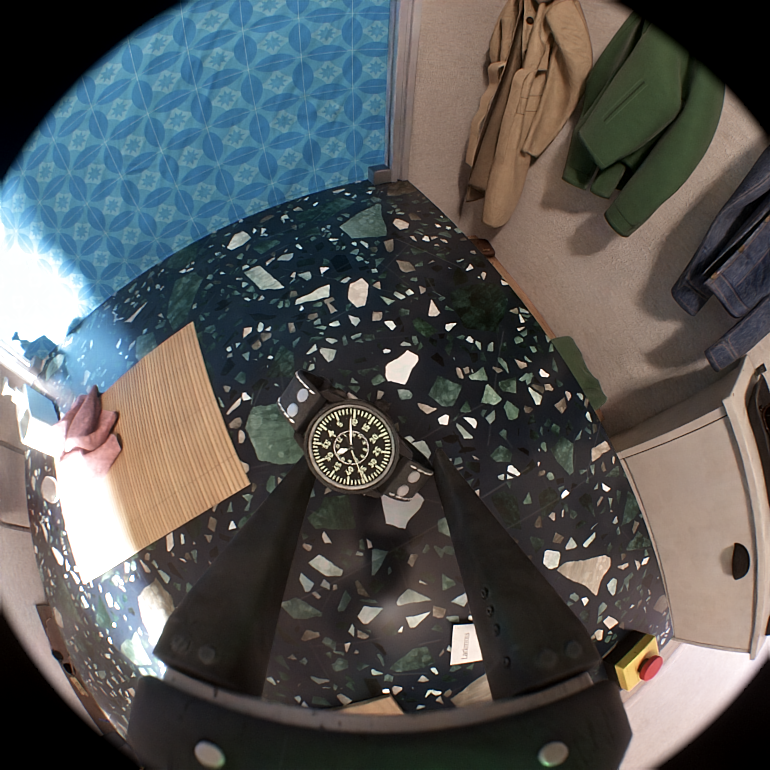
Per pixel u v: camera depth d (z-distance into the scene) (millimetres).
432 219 493
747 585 171
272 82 253
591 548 298
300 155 425
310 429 122
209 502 300
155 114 184
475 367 382
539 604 59
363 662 244
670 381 557
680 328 478
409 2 142
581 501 321
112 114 120
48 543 214
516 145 538
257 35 147
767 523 169
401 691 228
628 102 202
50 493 240
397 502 318
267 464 325
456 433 349
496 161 617
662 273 469
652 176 280
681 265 406
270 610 63
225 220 472
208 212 432
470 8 249
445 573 290
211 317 397
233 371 365
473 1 218
